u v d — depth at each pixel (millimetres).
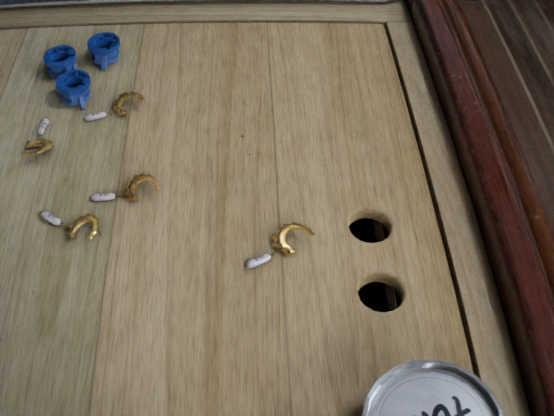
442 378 400
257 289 485
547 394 405
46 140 572
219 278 490
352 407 425
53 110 608
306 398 429
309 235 519
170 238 513
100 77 641
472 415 384
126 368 439
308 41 688
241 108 615
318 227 524
